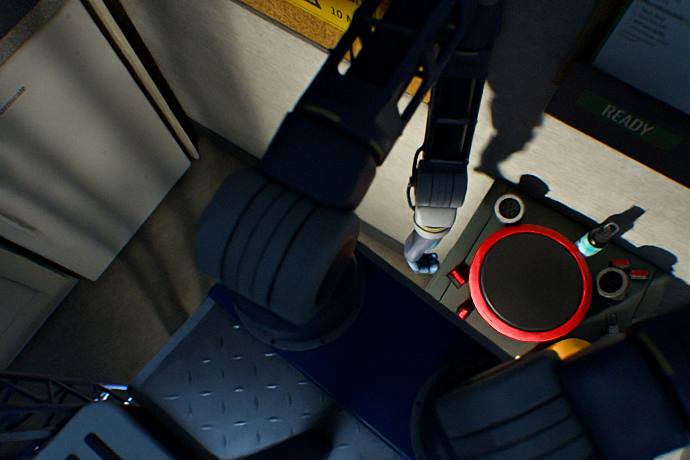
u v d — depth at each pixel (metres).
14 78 1.100
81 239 1.576
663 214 0.872
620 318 0.979
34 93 1.162
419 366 0.582
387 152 0.477
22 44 1.050
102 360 1.730
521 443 0.367
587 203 0.966
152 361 0.620
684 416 0.358
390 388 0.575
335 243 0.410
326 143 0.422
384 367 0.582
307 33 0.978
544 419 0.369
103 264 1.745
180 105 1.832
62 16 1.120
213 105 1.643
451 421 0.402
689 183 0.663
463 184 0.729
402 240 1.735
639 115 0.614
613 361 0.367
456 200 0.742
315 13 0.904
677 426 0.350
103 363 1.727
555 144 0.873
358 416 0.567
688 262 0.948
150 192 1.758
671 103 0.616
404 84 0.471
